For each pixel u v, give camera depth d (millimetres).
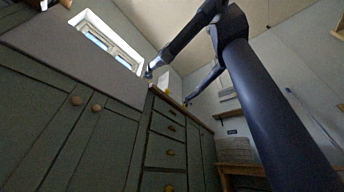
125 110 576
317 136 992
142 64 1762
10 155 278
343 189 242
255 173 894
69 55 433
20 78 330
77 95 426
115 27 1516
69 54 434
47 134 333
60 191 319
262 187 1084
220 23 661
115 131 508
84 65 466
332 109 1000
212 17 635
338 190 240
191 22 647
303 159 281
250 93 442
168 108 907
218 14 661
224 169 1052
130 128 575
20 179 274
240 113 1491
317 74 1169
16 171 273
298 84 1239
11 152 280
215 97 1923
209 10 606
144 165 566
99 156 428
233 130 1486
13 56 328
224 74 2008
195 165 984
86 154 398
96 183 396
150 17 1772
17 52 337
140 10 1702
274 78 1428
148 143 629
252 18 1687
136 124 613
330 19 1298
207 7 605
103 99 502
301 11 1565
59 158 338
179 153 836
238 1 1532
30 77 345
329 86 1074
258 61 500
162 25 1859
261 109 390
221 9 623
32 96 338
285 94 1279
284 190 288
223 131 1576
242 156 1032
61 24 443
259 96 412
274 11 1597
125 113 571
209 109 1900
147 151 607
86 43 501
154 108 766
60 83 396
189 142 1011
